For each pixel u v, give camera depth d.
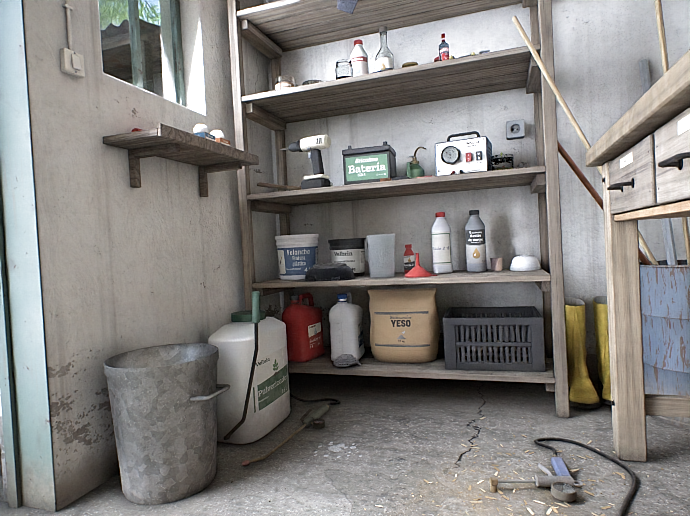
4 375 1.207
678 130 0.773
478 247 1.919
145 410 1.168
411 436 1.530
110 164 1.404
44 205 1.192
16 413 1.215
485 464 1.313
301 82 2.346
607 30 1.902
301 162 2.363
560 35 1.958
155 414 1.172
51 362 1.191
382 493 1.190
